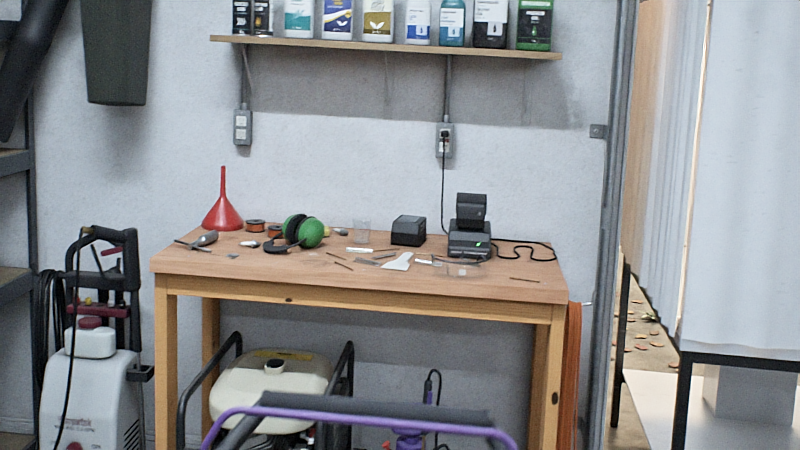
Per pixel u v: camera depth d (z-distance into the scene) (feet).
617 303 17.671
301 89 9.131
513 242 9.016
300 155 9.243
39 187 9.593
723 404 10.291
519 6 8.335
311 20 8.575
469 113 8.995
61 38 9.304
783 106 7.221
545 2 8.268
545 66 8.844
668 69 8.720
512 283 7.444
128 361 8.697
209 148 9.330
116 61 8.374
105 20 8.327
